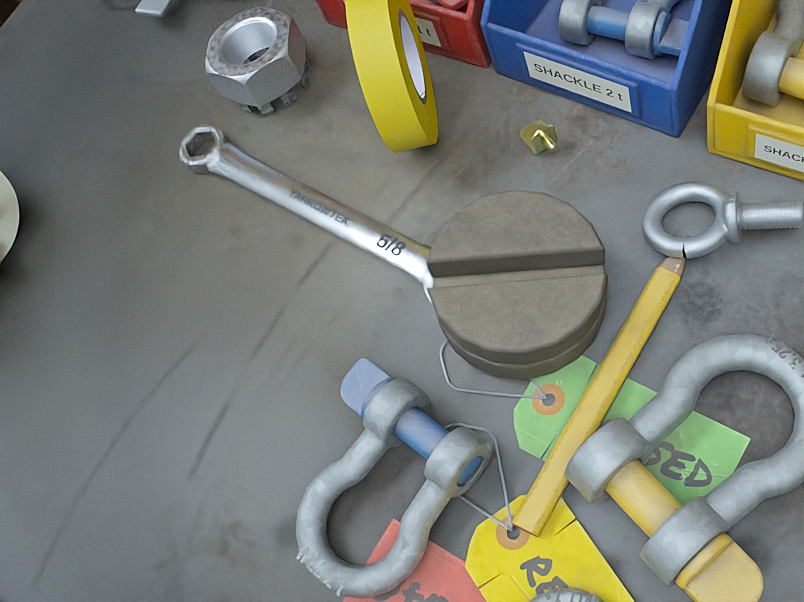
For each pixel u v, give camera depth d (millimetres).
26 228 403
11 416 361
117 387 368
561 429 364
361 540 344
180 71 443
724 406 369
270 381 371
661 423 343
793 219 383
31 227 403
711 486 355
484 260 355
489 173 415
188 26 457
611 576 337
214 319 383
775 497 354
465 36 421
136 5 466
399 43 363
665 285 384
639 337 373
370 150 421
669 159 419
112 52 451
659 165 418
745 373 375
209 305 386
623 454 324
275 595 334
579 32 422
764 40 399
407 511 333
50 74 446
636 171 416
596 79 404
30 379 369
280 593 334
